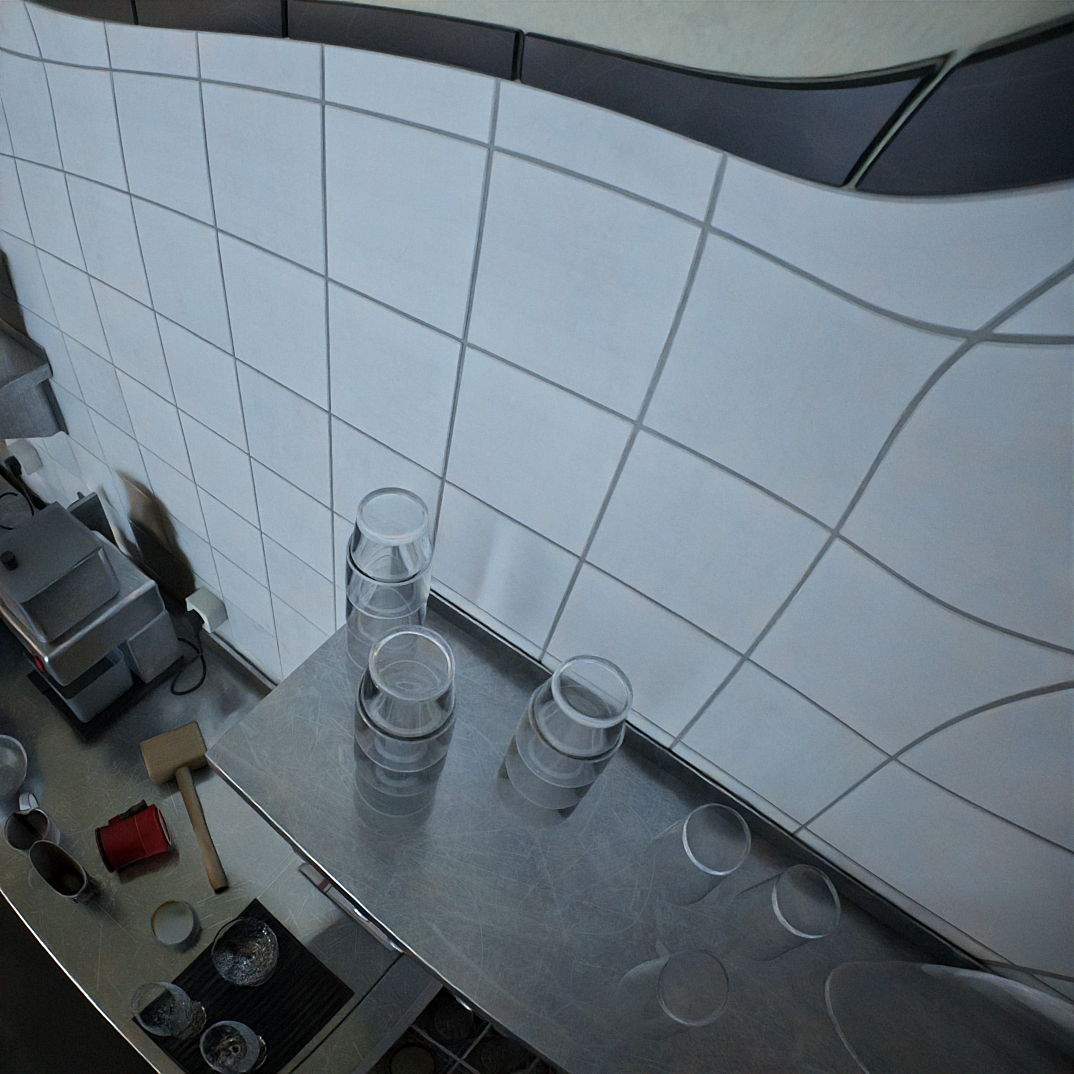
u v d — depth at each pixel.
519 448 0.571
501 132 0.417
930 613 0.390
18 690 1.468
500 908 0.604
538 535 0.619
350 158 0.510
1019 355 0.300
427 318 0.556
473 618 0.769
